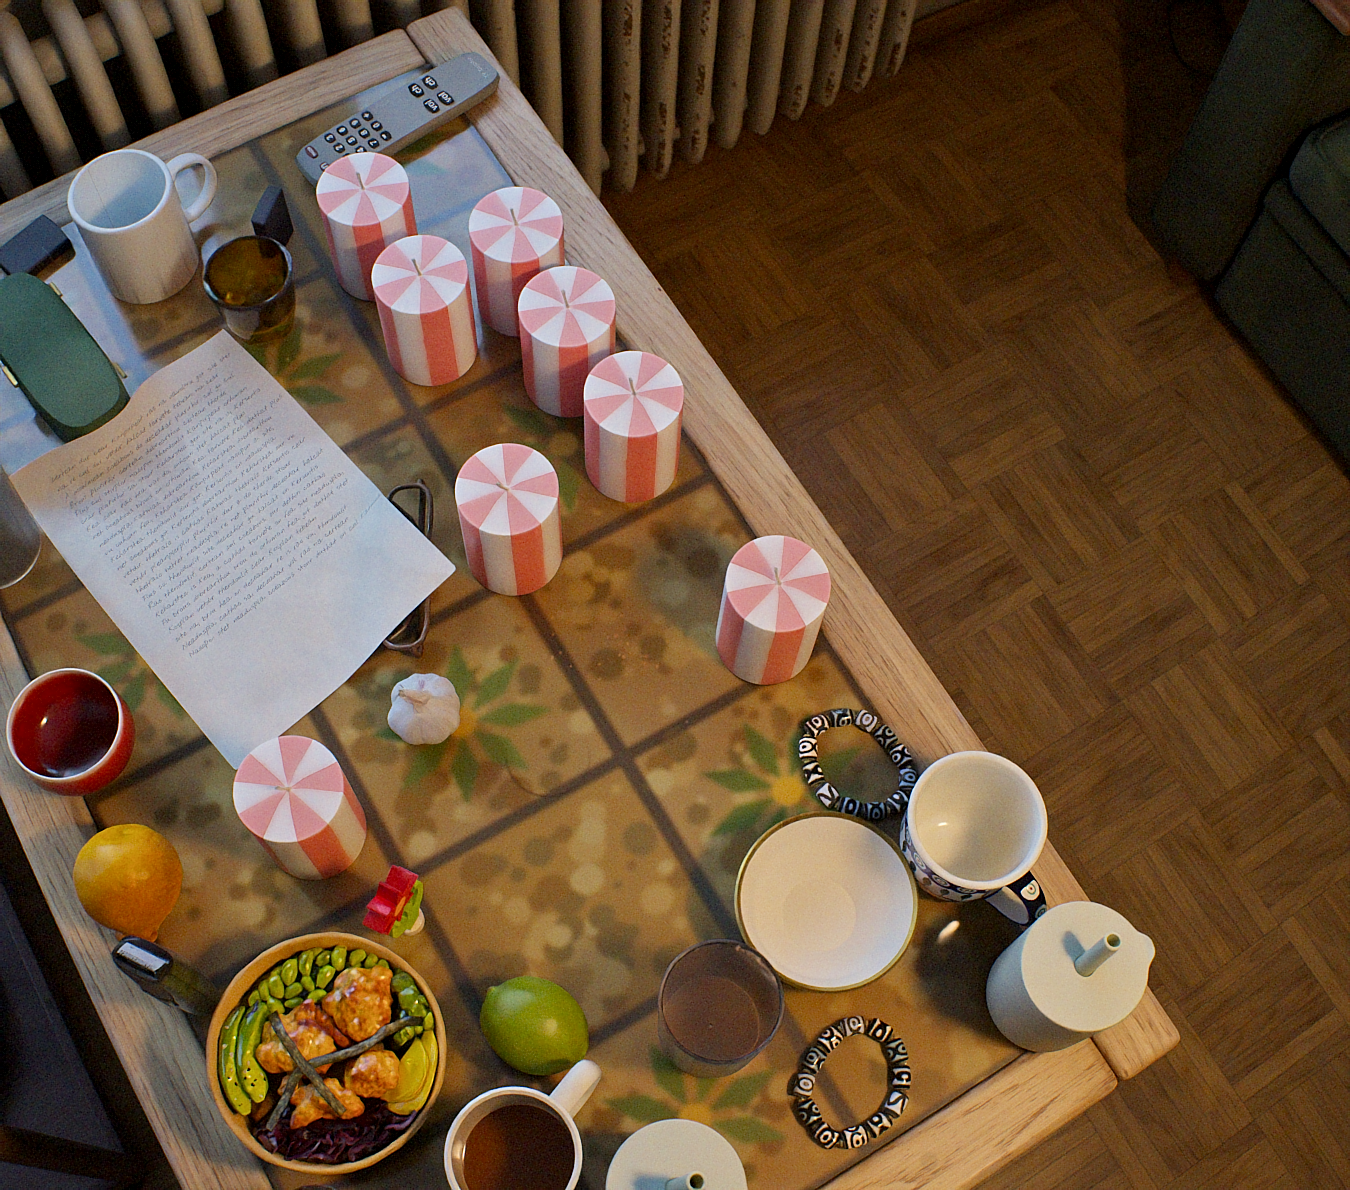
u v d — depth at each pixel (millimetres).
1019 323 2019
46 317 1144
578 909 1028
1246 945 1697
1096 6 2264
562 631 1107
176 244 1169
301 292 1214
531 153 1277
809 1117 967
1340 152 1618
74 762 1042
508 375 1190
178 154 1265
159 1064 972
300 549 1123
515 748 1071
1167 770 1778
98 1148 1342
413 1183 952
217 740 1062
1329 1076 1639
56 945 1643
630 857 1043
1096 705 1807
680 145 1898
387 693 1083
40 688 1028
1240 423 1974
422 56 1326
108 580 1107
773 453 1171
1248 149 1732
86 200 1158
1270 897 1721
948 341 2002
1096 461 1940
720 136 1903
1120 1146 1603
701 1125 860
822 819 1011
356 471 1149
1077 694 1812
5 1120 1446
